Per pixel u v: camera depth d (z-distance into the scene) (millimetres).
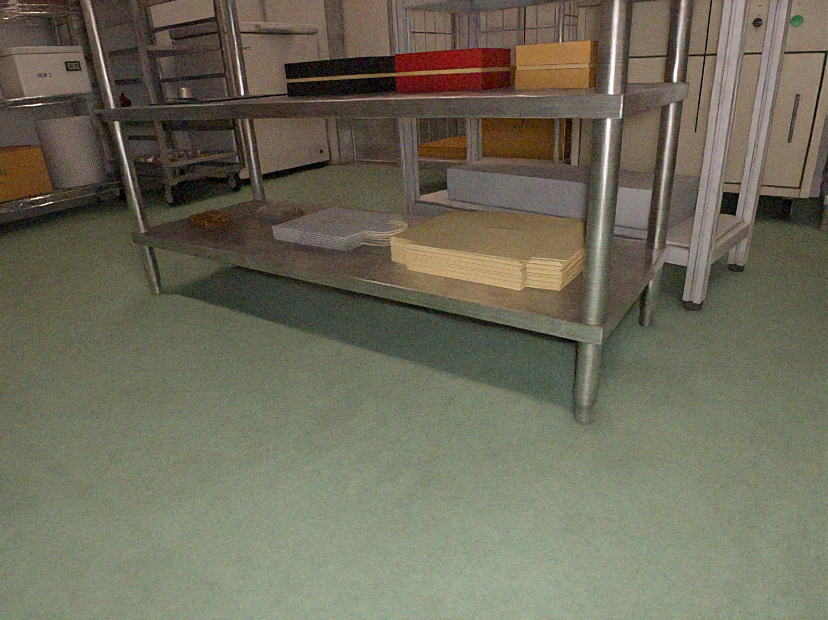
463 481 772
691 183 1392
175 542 690
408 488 765
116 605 605
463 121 3010
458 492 752
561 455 812
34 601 611
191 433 909
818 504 689
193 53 2887
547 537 671
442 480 776
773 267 1488
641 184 1369
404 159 1755
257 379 1065
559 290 932
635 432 853
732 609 563
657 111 1950
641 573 613
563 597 591
